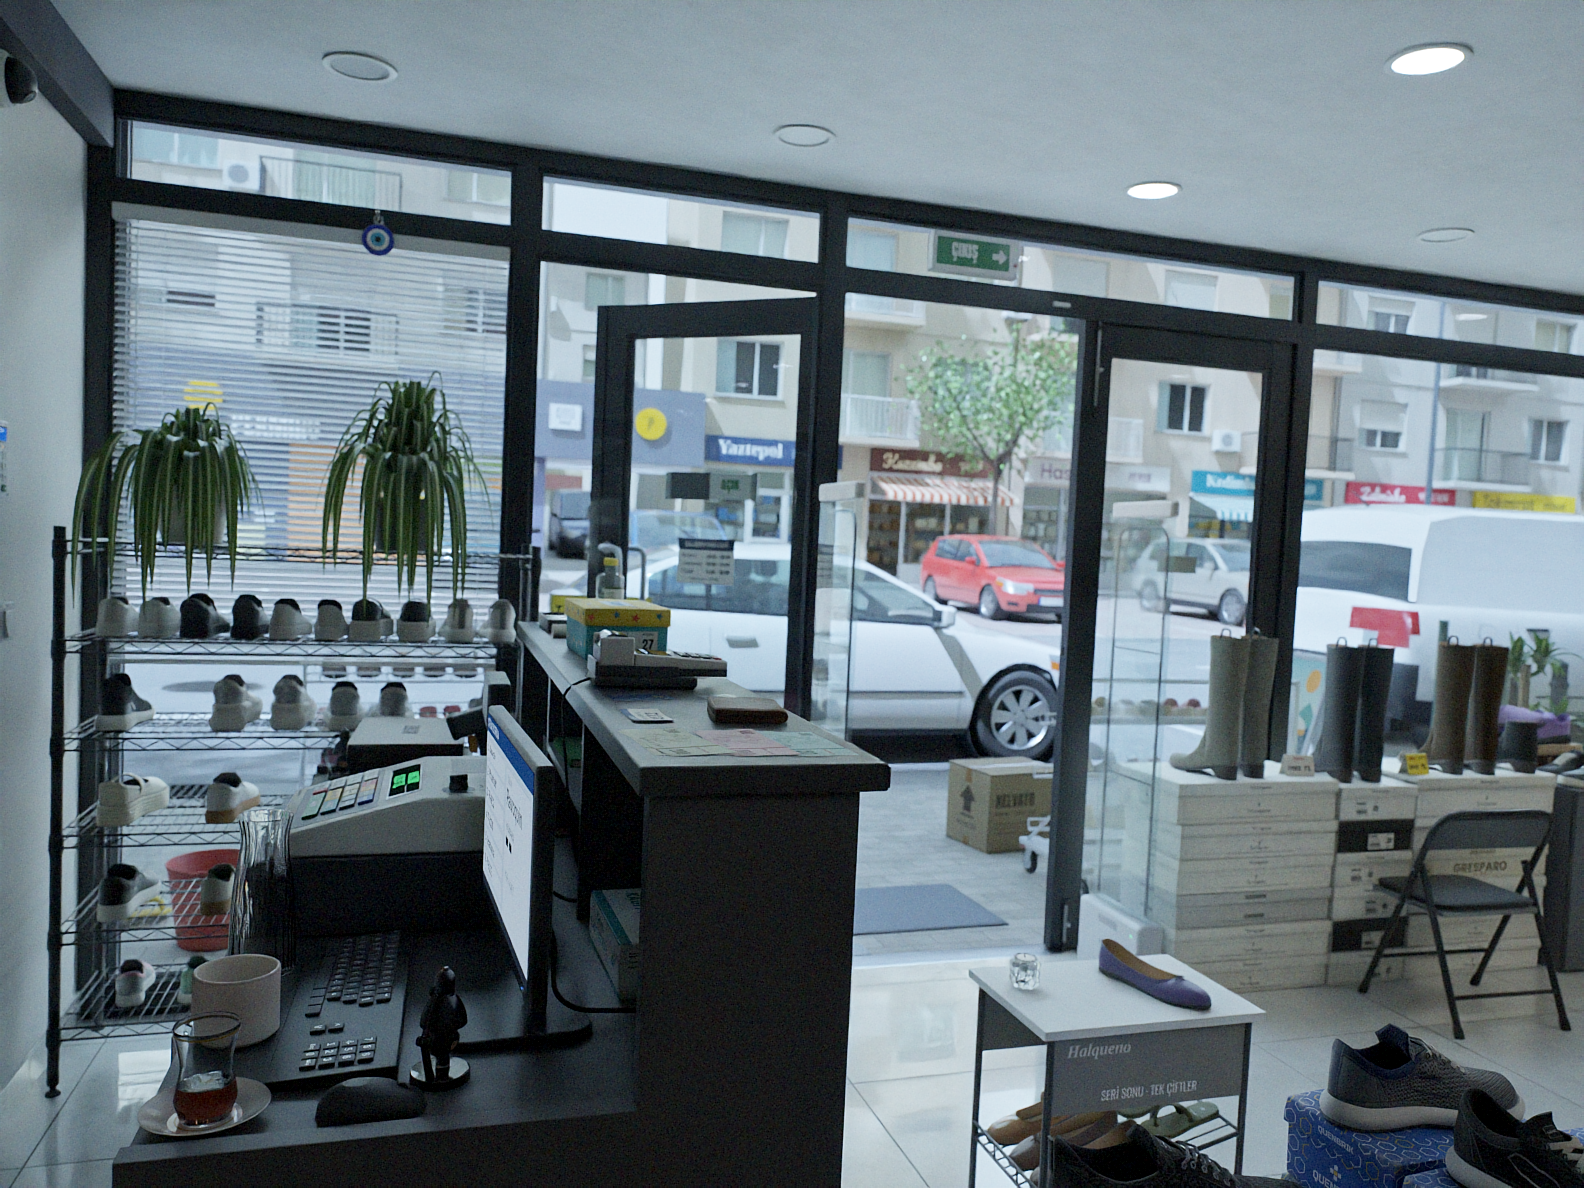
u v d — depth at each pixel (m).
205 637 2.760
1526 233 3.652
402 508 2.731
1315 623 8.711
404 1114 1.131
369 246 3.101
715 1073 1.169
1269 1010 3.504
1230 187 3.333
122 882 2.731
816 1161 1.208
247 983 1.270
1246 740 3.662
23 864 2.630
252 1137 1.065
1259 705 3.632
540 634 2.518
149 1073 2.791
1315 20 2.293
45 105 2.632
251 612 2.782
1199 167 3.176
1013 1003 2.226
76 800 3.009
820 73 2.658
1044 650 7.441
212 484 2.640
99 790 2.717
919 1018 3.324
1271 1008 3.521
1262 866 3.620
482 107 2.970
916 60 2.564
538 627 2.700
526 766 1.236
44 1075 2.759
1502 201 3.350
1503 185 3.213
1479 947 3.911
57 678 2.606
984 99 2.767
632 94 2.836
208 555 2.631
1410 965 3.833
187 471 2.622
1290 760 3.734
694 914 1.152
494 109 2.980
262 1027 1.286
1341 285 4.510
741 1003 1.173
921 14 2.343
